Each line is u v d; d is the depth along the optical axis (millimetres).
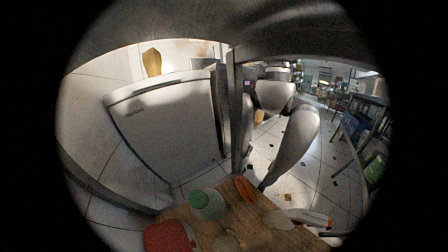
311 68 4780
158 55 288
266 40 82
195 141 541
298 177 513
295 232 98
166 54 558
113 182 111
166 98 338
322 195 283
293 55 68
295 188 440
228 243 122
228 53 153
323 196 272
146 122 313
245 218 202
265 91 222
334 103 1398
